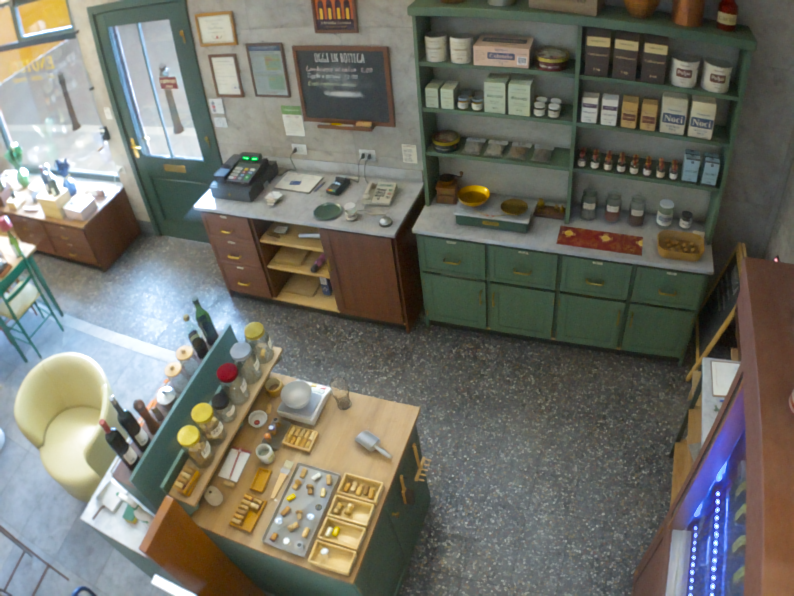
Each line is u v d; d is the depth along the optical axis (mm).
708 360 2834
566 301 3774
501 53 3111
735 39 2689
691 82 2963
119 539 2004
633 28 2801
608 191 3757
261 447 2409
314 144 4071
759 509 974
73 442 2851
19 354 3771
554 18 2869
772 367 1220
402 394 3812
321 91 3762
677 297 3552
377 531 2244
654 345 3850
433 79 3443
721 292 3712
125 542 1999
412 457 2726
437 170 3917
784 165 3334
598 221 3725
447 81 3415
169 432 2128
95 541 2767
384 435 2537
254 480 2306
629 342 3877
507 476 3338
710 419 2558
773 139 3252
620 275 3549
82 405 3090
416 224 3718
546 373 3941
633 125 3197
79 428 2938
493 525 3088
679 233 3533
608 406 3715
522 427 3609
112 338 4118
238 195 3886
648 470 3330
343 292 4090
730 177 3488
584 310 3795
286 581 2350
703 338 3787
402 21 3351
